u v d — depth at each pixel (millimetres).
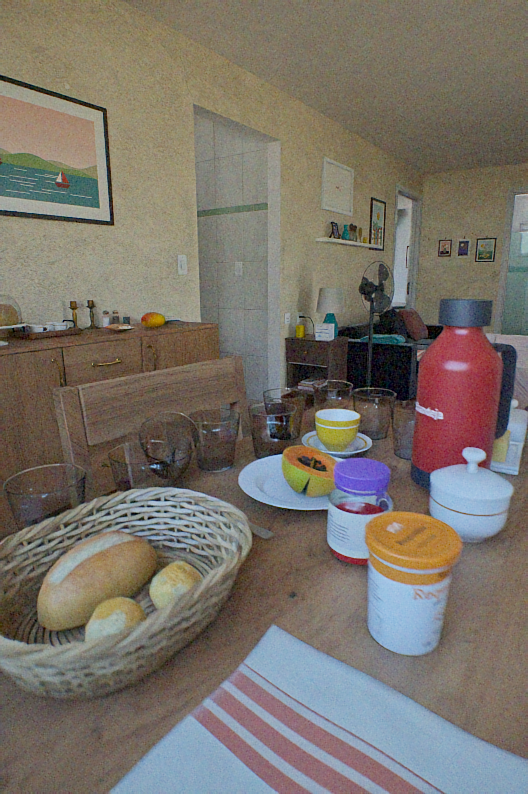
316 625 407
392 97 3535
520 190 5552
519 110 3757
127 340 2092
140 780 275
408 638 367
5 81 1869
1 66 1865
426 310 6518
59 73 2067
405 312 5098
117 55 2289
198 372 882
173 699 333
